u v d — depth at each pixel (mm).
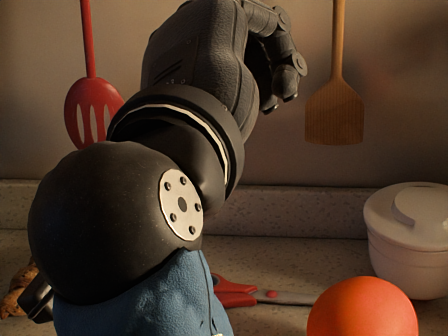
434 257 981
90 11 999
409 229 989
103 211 400
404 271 1000
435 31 1025
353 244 1132
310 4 1022
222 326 421
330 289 910
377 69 1051
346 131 1035
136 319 400
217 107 478
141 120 481
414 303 1041
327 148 1102
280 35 592
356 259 1108
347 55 1046
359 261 1105
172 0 1032
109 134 493
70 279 409
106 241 400
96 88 1031
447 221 992
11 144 1134
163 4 1035
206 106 473
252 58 606
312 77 1062
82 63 1076
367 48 1040
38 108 1108
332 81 1009
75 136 1063
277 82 581
